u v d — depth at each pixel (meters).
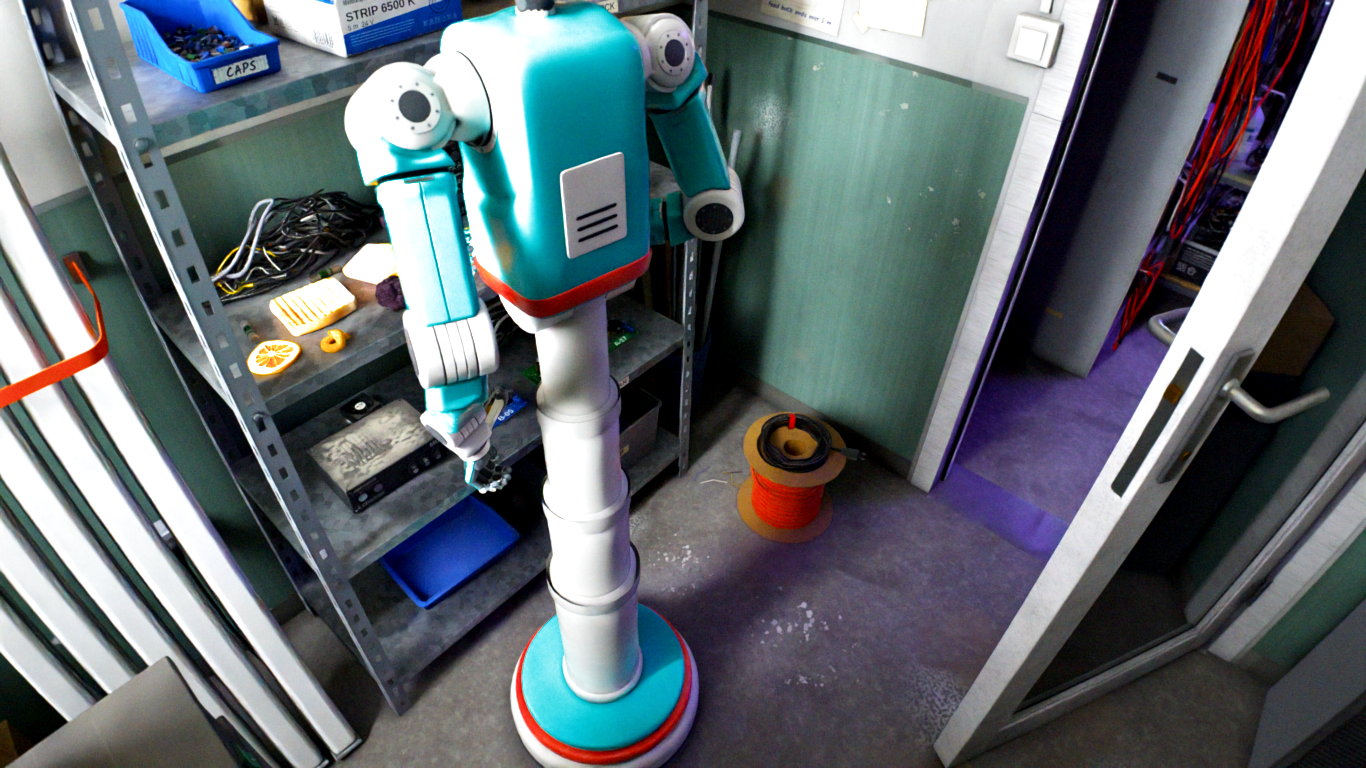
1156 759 1.519
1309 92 0.614
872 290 1.889
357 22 0.871
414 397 1.570
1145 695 1.639
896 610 1.807
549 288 0.787
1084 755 1.530
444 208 0.669
